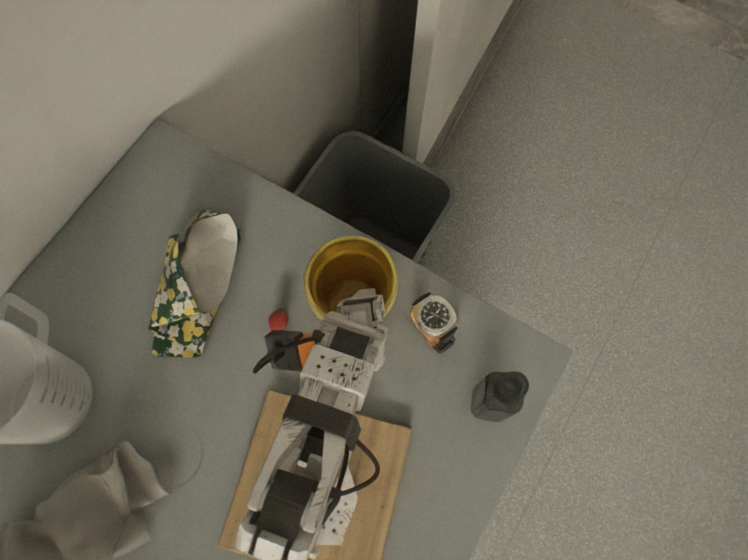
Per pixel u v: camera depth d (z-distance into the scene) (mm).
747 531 1457
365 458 654
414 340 711
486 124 1869
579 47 1972
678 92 1907
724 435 1537
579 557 1439
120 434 675
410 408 683
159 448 669
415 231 1625
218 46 871
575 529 1461
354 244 665
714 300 1664
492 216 1758
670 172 1806
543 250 1719
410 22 1574
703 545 1447
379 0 1314
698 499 1483
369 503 638
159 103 817
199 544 635
